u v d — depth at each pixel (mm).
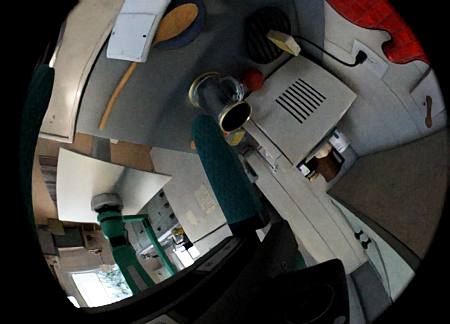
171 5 104
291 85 355
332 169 519
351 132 523
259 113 385
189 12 120
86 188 277
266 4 171
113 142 1000
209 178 84
